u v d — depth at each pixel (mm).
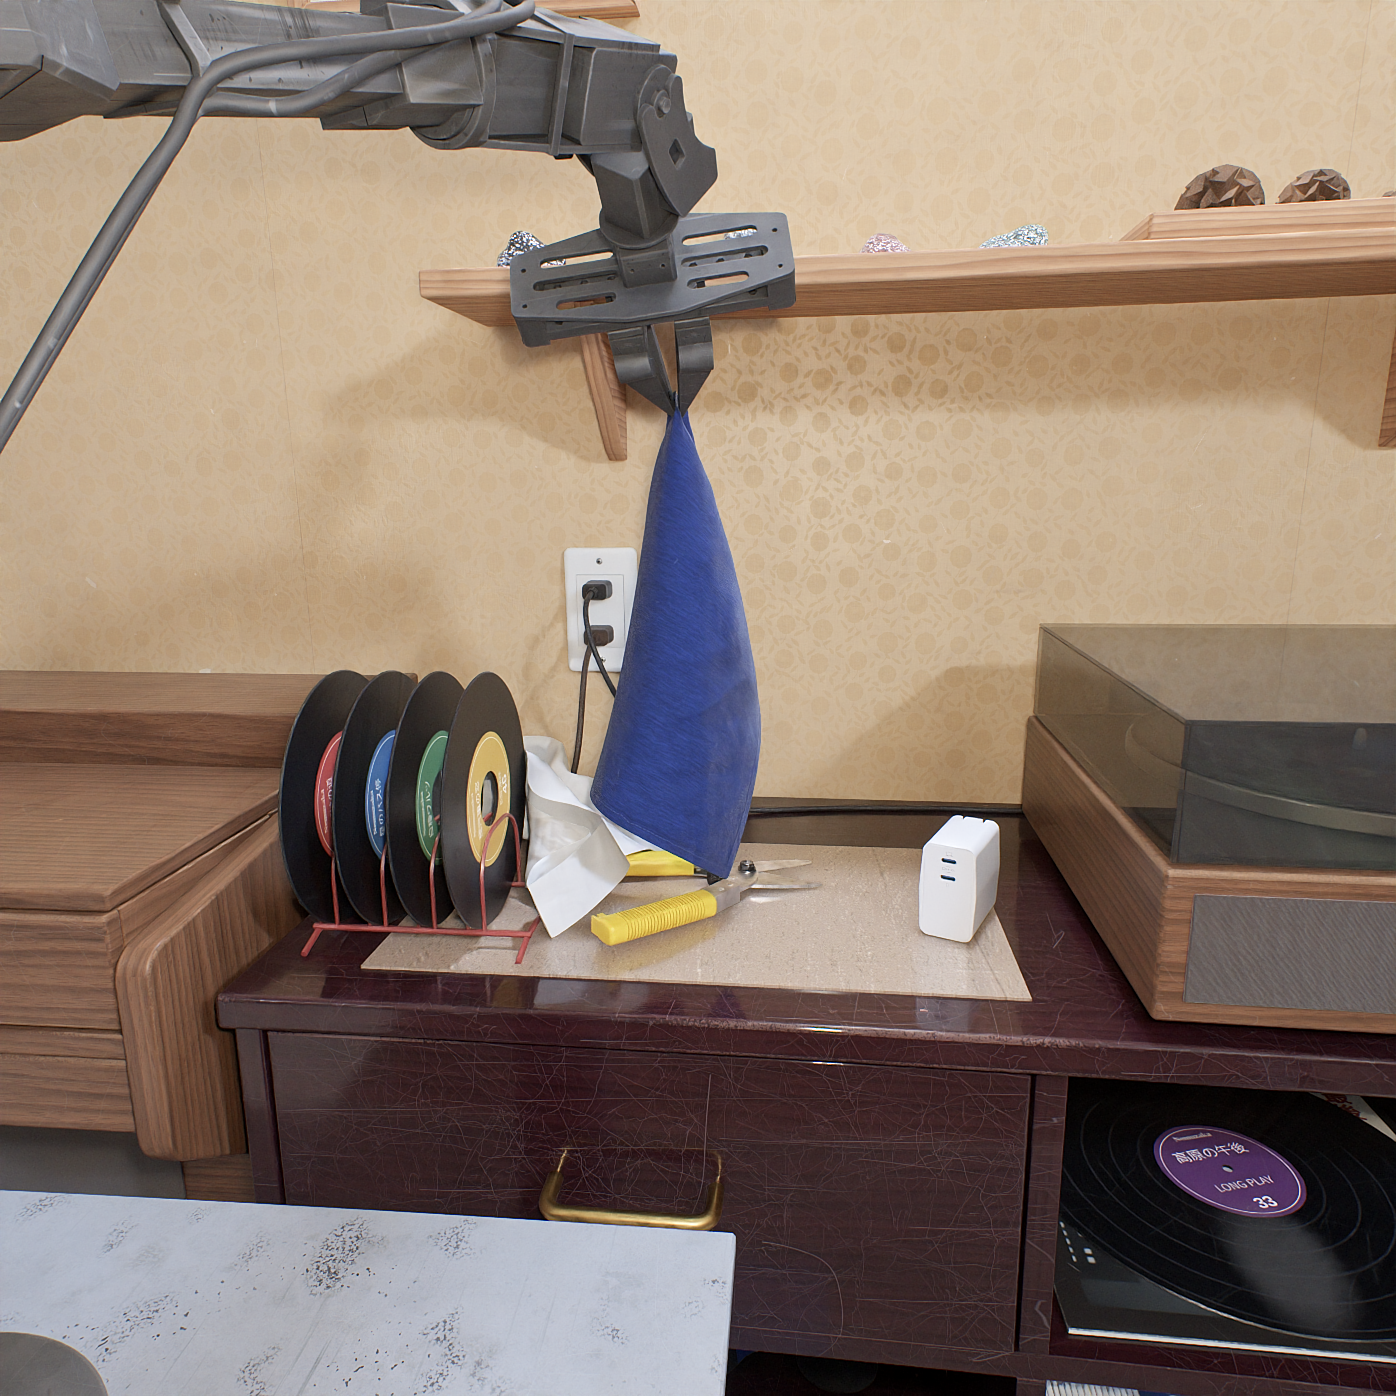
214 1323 413
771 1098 584
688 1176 603
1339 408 842
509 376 917
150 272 936
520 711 989
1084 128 818
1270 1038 547
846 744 957
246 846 705
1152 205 825
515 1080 602
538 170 875
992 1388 687
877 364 877
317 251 913
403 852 619
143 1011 586
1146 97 809
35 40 209
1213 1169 753
